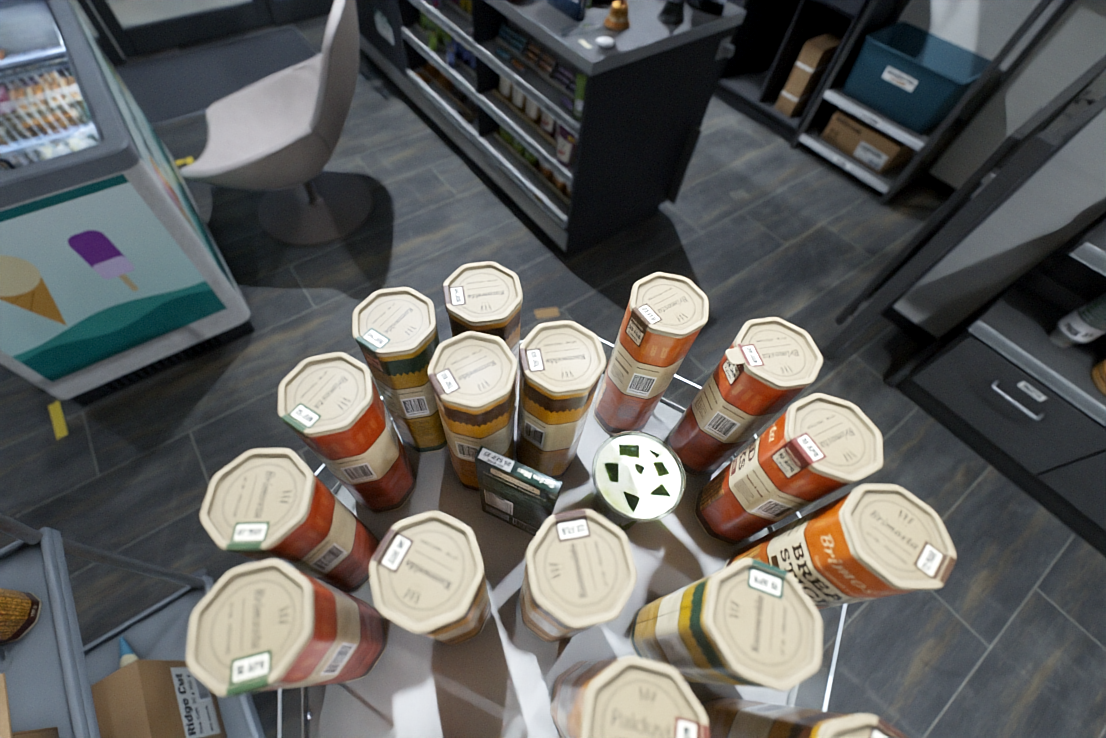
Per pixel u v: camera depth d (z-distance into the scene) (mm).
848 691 1412
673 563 562
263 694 1355
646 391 539
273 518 346
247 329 1987
